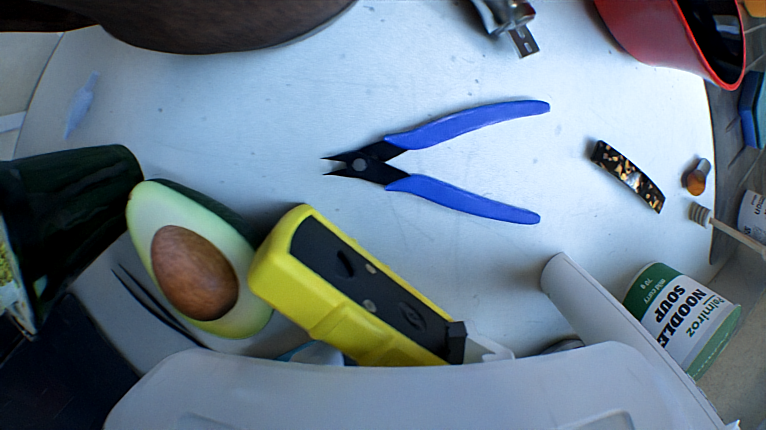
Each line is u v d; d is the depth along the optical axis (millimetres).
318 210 161
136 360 214
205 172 148
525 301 194
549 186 161
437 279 182
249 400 78
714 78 58
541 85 137
